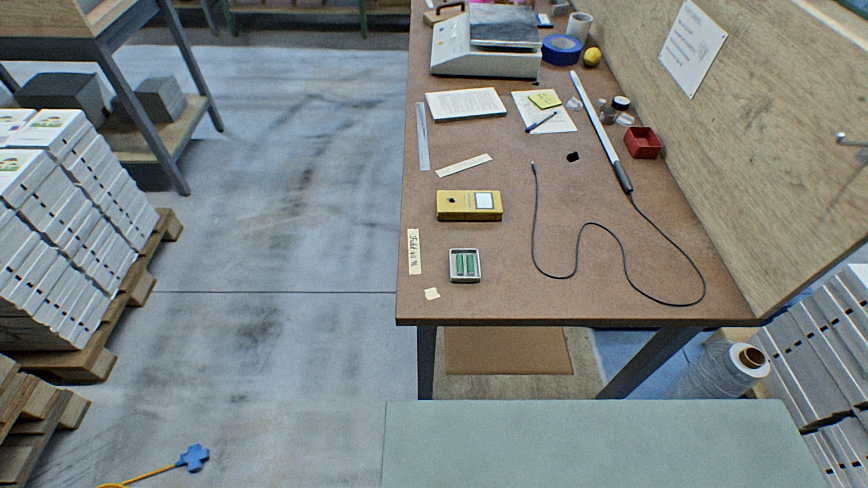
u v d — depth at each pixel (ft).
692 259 2.868
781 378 4.553
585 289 2.690
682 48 3.306
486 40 4.123
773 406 2.484
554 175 3.415
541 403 2.470
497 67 4.282
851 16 5.520
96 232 5.081
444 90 4.242
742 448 2.329
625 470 2.246
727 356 3.879
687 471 2.248
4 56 5.427
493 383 4.540
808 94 2.232
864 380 3.715
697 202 3.128
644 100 3.882
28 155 4.315
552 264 2.817
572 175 3.419
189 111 7.519
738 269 2.720
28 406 4.193
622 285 2.716
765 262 2.506
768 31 2.493
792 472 2.255
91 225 5.032
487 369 4.640
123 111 7.083
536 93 4.213
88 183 4.953
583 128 3.854
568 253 2.882
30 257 4.237
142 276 5.780
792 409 4.409
